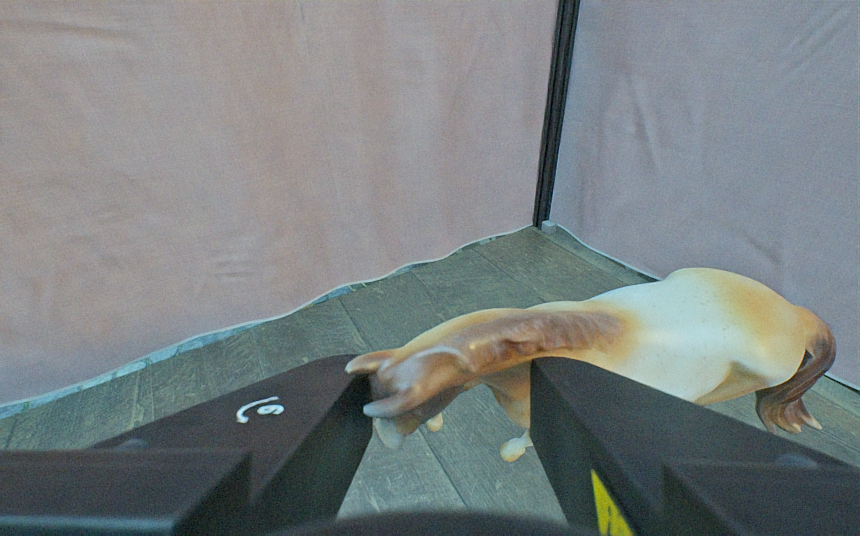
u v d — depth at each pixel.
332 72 0.409
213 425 0.067
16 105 0.307
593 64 0.524
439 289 0.542
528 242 0.638
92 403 0.405
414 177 0.523
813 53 0.336
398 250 0.572
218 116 0.369
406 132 0.488
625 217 0.544
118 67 0.326
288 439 0.062
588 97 0.547
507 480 0.320
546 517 0.296
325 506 0.073
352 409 0.093
